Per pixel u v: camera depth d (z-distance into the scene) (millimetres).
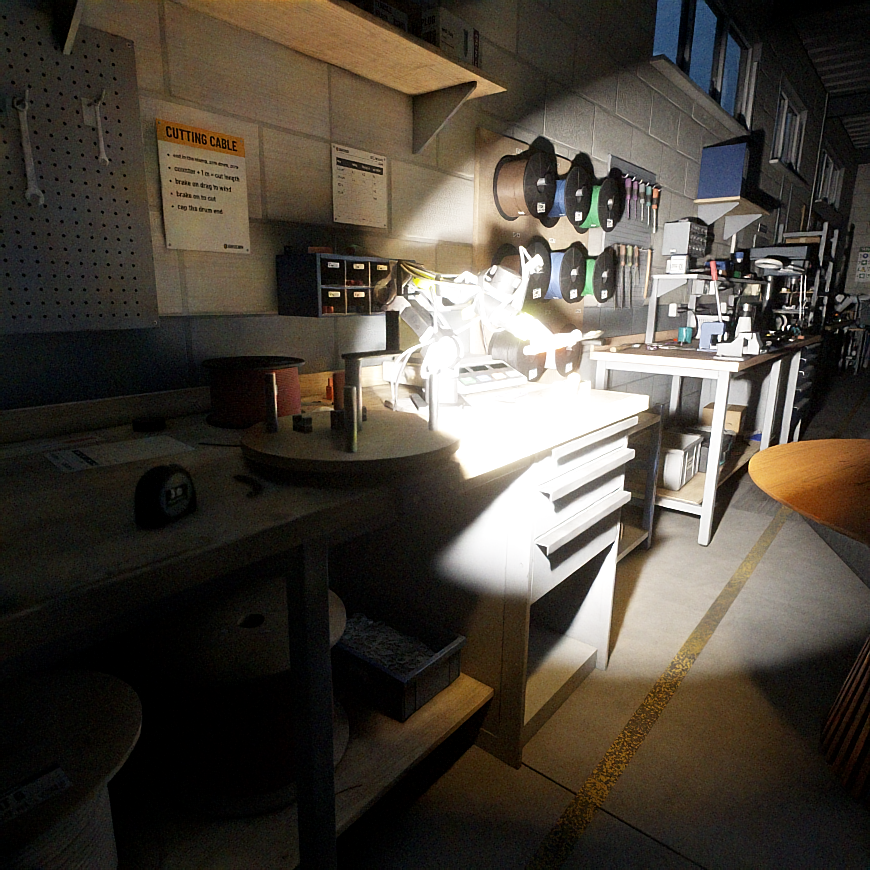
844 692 1565
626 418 1647
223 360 1317
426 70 1575
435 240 1975
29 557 637
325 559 865
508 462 1151
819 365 7107
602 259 2554
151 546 668
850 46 5639
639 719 1690
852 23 5165
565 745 1590
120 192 1187
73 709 983
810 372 5423
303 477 922
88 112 1120
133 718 964
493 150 2101
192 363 1380
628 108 2940
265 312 1511
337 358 1722
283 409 1277
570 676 1766
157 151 1245
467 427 1278
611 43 2703
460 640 1506
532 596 1414
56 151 1092
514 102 2195
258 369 1214
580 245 2718
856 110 6964
